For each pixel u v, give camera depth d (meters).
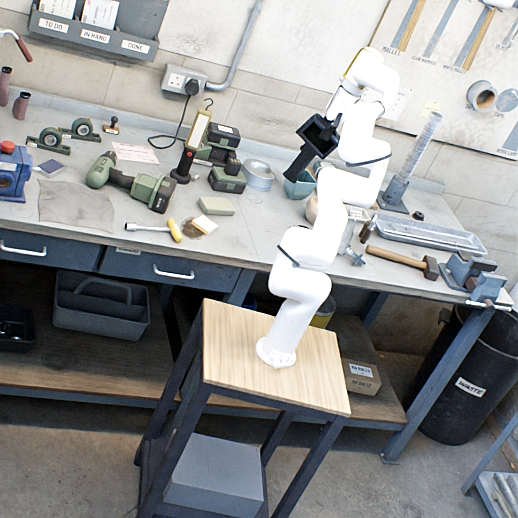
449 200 3.758
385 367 4.145
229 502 2.857
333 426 2.592
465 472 3.753
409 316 4.139
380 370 3.715
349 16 3.127
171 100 3.169
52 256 2.619
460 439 3.842
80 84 3.052
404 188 3.384
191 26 3.015
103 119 3.126
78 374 3.045
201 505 2.858
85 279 3.207
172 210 2.818
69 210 2.606
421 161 3.596
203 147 3.102
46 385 2.950
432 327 4.222
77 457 3.052
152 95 3.140
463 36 3.261
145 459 2.972
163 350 3.308
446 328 3.728
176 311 3.525
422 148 3.297
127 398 3.064
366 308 3.944
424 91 3.370
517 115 3.541
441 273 3.129
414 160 3.323
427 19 3.184
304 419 3.357
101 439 3.156
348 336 3.828
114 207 2.709
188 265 2.758
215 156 3.148
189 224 2.788
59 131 2.821
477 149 3.600
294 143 3.402
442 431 3.806
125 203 2.749
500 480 3.506
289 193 3.162
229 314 2.733
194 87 3.084
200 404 2.512
